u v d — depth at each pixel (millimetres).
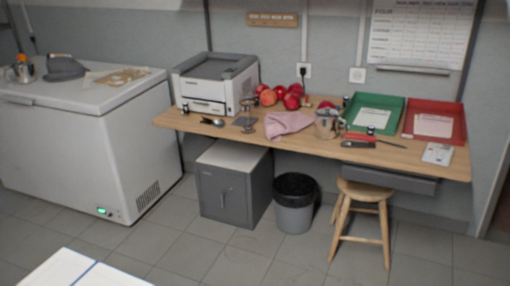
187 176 2914
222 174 2233
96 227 2456
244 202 2266
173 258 2188
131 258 2204
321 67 2113
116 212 2348
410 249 2158
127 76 2330
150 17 2431
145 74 2348
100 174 2236
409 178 1563
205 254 2202
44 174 2498
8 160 2608
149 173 2459
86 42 2766
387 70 1972
